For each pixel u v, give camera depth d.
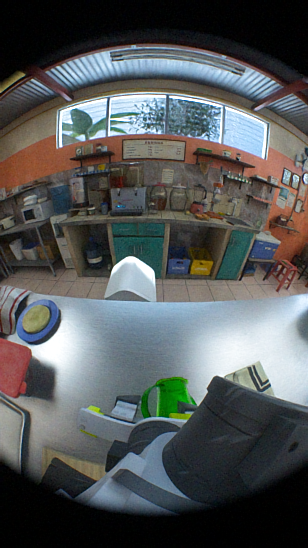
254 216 1.885
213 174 1.540
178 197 1.763
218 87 0.630
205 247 2.222
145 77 0.592
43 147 1.091
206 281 1.964
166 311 0.452
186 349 0.344
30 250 1.703
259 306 0.464
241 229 1.436
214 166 1.465
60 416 0.159
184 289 1.817
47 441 0.091
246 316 0.429
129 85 0.682
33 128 0.818
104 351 0.326
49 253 1.812
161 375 0.284
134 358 0.319
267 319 0.410
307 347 0.280
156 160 1.450
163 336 0.377
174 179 1.616
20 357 0.198
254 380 0.235
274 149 1.116
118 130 3.120
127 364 0.303
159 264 1.761
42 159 1.212
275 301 0.482
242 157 1.321
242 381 0.243
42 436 0.096
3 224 1.344
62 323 0.377
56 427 0.132
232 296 1.721
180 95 0.823
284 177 1.366
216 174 1.536
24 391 0.140
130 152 1.352
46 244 1.758
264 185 1.533
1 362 0.164
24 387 0.148
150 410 0.211
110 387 0.249
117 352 0.328
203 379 0.272
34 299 0.438
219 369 0.290
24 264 1.738
